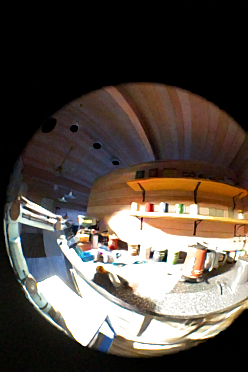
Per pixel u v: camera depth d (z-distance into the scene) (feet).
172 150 3.682
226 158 1.364
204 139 1.477
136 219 2.960
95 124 2.594
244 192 0.866
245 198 1.042
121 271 1.430
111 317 0.825
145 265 1.822
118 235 3.212
